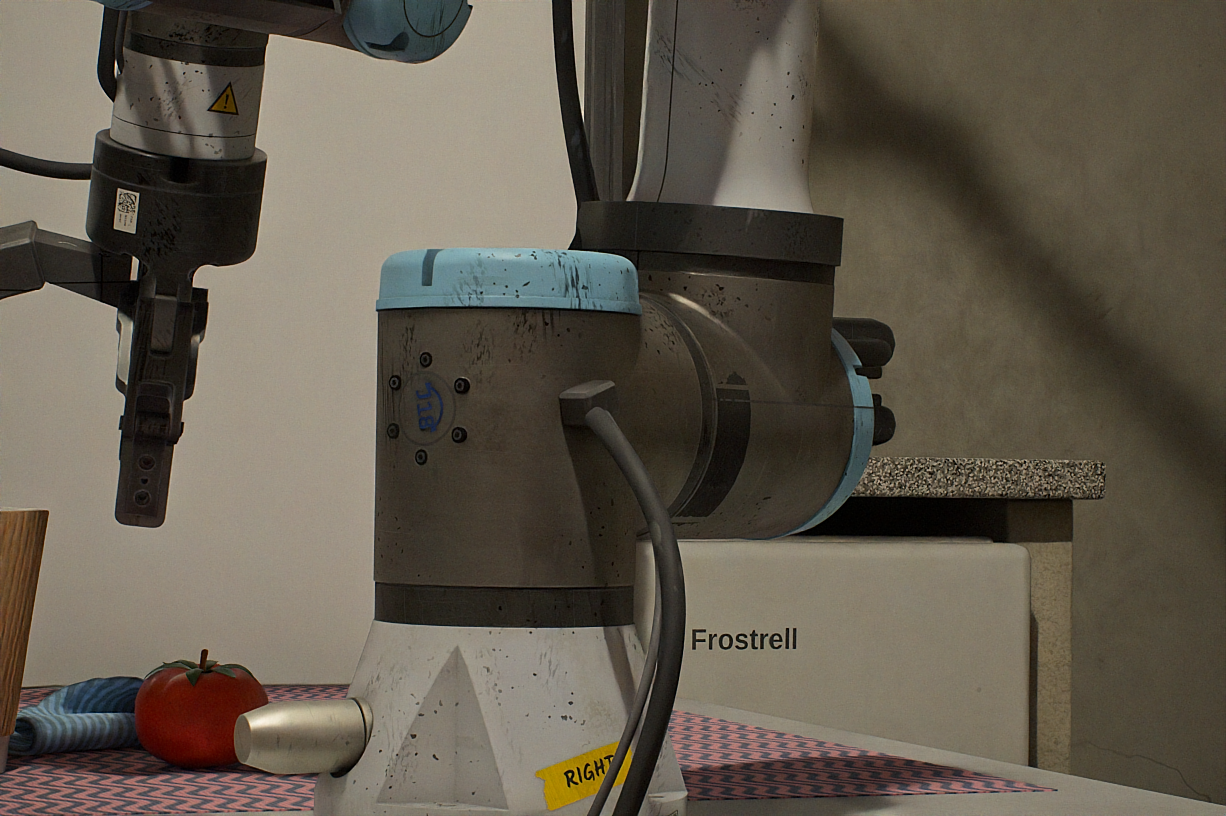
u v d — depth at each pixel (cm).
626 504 106.5
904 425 296.3
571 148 118.1
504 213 192.7
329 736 103.8
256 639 186.8
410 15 126.9
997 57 300.5
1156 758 306.0
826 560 230.8
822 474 117.1
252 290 187.0
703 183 114.6
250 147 136.6
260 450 187.1
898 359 296.2
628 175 286.3
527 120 193.4
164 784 128.6
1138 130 306.1
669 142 115.4
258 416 187.1
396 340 105.7
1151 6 306.8
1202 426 308.4
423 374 104.7
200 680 134.1
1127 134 305.7
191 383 135.9
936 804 126.5
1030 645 244.3
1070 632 245.7
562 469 104.2
